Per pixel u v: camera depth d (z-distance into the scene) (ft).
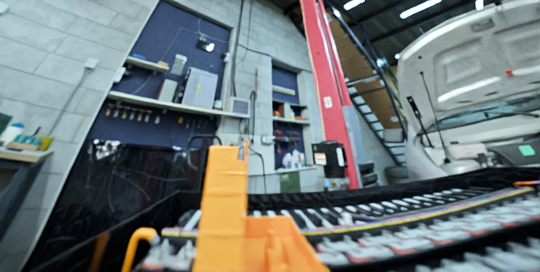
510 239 0.645
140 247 0.841
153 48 6.519
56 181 3.218
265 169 6.489
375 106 12.733
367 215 1.027
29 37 4.121
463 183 1.566
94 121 4.417
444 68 3.771
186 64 7.060
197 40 7.971
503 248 0.626
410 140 3.647
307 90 10.876
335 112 4.741
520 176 1.346
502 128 2.711
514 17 2.987
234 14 10.063
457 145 2.923
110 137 4.466
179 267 0.583
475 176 1.605
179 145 5.452
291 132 8.820
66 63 4.423
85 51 4.855
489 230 0.676
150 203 4.086
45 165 3.236
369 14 14.345
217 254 0.411
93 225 3.193
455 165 2.512
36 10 4.482
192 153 5.552
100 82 4.743
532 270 0.415
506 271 0.411
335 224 1.010
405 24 15.544
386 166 12.334
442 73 3.792
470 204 0.896
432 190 1.536
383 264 0.610
